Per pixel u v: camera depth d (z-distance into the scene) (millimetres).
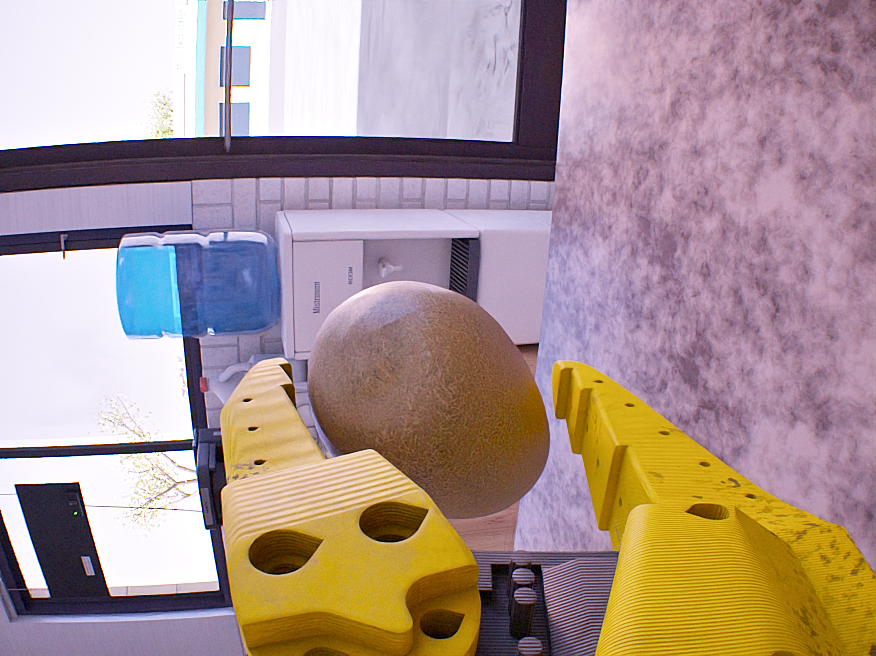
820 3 151
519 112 1982
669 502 75
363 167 1758
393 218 1606
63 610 1925
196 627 2064
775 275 184
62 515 1805
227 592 2099
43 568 1839
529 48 1913
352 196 1759
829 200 160
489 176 1879
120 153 1651
